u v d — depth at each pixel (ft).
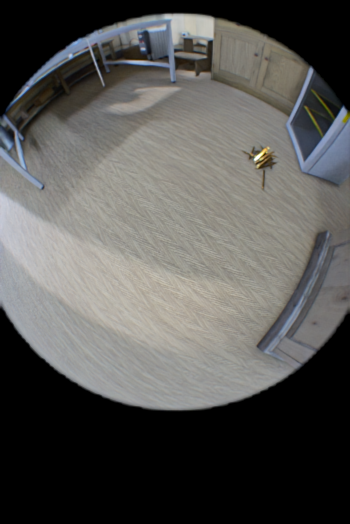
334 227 2.337
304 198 2.610
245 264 2.302
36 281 2.288
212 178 2.836
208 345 1.883
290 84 2.600
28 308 2.045
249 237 2.442
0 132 3.209
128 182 2.902
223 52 3.006
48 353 1.664
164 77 4.427
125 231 2.588
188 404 1.341
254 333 1.880
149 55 4.704
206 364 1.743
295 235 2.383
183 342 1.929
